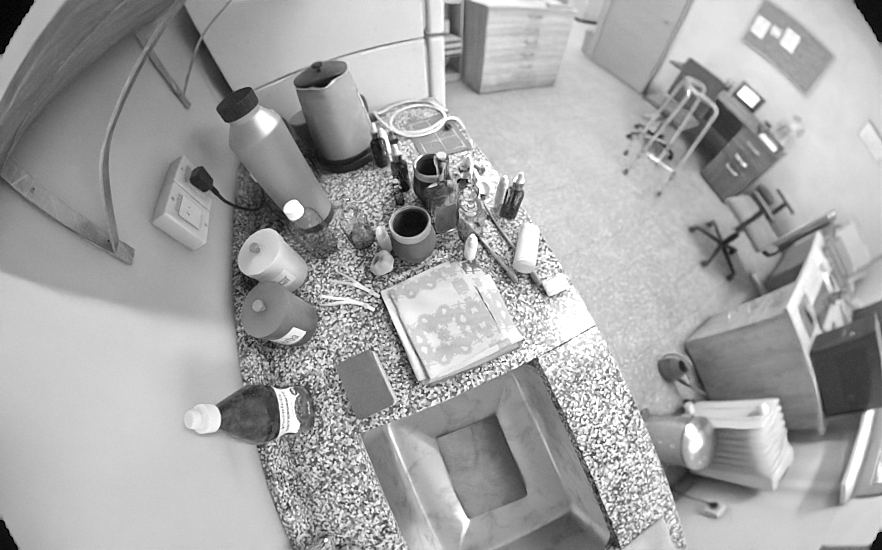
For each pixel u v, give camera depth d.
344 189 0.541
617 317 1.324
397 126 0.625
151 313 0.205
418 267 0.463
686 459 0.705
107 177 0.114
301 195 0.400
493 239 0.483
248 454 0.273
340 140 0.489
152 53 0.196
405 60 0.570
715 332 1.001
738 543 0.360
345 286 0.451
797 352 0.532
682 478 0.937
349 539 0.291
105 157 0.099
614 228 1.555
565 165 1.777
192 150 0.340
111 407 0.117
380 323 0.425
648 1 1.478
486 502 0.460
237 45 0.350
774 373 0.653
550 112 2.066
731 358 0.902
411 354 0.383
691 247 1.503
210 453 0.213
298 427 0.314
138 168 0.208
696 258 1.467
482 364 0.397
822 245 0.688
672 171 1.443
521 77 2.086
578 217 1.586
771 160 1.068
